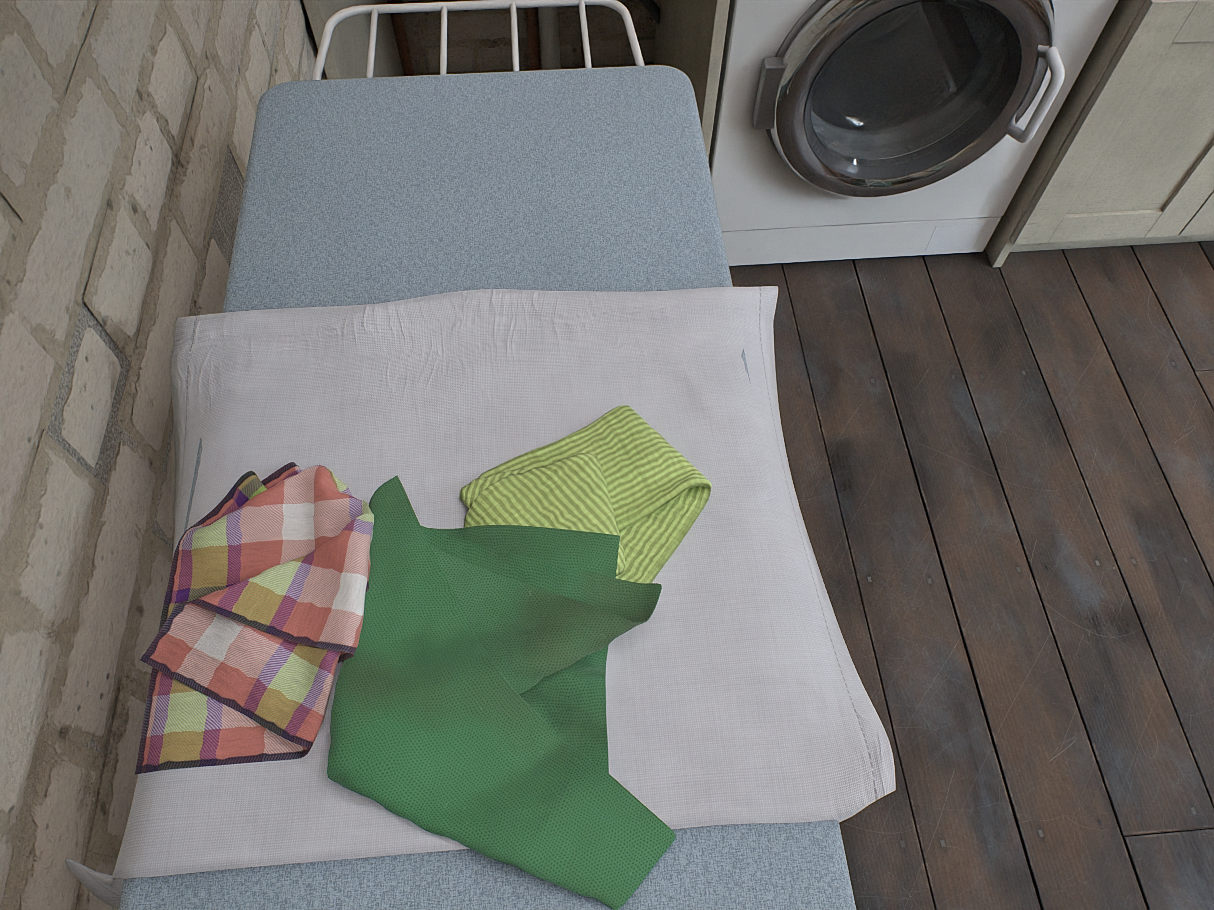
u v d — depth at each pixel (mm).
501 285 652
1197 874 1263
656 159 721
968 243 1805
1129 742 1354
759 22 1333
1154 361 1717
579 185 705
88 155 632
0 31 541
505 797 466
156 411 711
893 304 1782
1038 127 1440
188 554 530
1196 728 1366
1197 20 1342
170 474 735
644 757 484
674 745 487
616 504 551
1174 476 1589
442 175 709
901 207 1697
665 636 518
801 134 1470
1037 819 1297
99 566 612
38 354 556
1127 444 1622
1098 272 1830
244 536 530
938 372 1699
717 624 521
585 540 520
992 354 1721
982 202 1704
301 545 536
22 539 528
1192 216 1722
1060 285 1812
